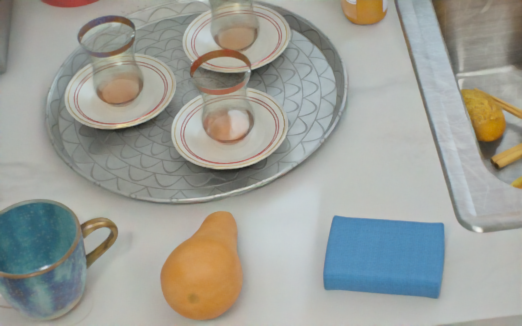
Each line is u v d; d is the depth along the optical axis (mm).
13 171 1083
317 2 1225
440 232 952
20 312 937
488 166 1264
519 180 1192
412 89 1113
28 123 1130
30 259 975
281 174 1026
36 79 1178
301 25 1184
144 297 960
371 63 1146
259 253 982
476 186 1011
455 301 927
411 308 926
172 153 1078
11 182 1073
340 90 1107
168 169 1063
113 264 989
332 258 942
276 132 1060
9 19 1239
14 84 1175
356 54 1158
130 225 1020
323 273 934
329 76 1135
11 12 1255
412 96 1106
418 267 927
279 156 1061
